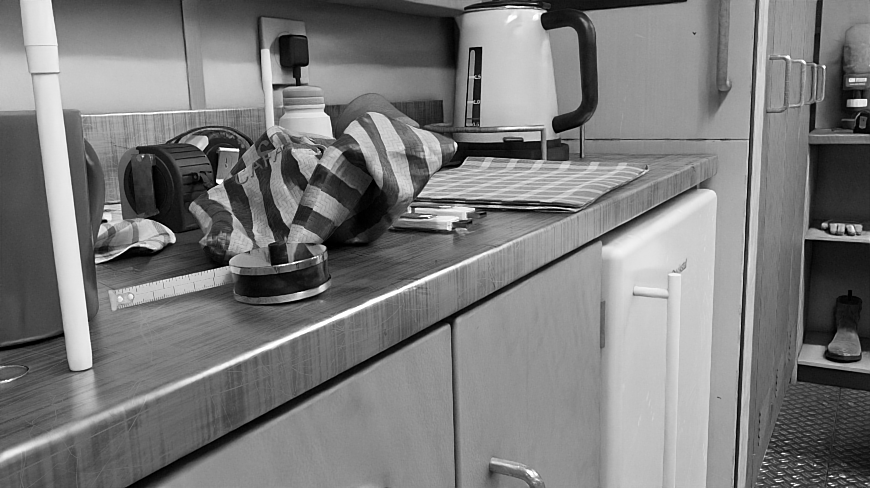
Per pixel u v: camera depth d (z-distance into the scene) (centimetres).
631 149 121.1
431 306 42.2
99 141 75.7
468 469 48.6
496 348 51.1
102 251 50.5
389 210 47.8
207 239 42.3
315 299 37.5
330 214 45.6
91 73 76.0
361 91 115.1
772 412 192.1
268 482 32.2
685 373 98.0
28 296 31.1
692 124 115.7
